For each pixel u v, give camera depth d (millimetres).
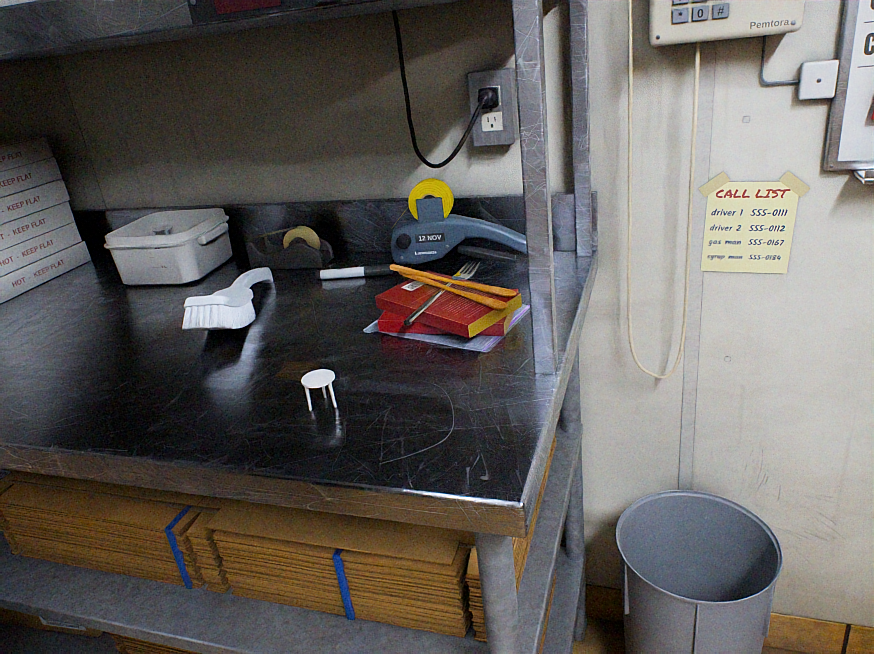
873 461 1164
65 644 1327
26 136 1346
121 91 1304
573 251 1141
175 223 1348
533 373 775
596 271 1127
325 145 1221
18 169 1275
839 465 1186
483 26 1049
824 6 906
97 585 1019
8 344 1050
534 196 683
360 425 716
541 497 1062
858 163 958
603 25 997
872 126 933
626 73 1016
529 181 678
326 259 1230
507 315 881
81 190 1443
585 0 946
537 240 702
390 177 1209
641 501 1259
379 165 1206
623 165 1076
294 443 699
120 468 720
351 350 887
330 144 1217
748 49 954
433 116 1136
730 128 1005
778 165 1007
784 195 1020
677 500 1271
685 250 1105
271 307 1065
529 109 647
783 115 977
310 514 924
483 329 850
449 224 1086
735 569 1260
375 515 631
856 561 1260
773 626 1379
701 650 1087
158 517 967
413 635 869
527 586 921
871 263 1027
